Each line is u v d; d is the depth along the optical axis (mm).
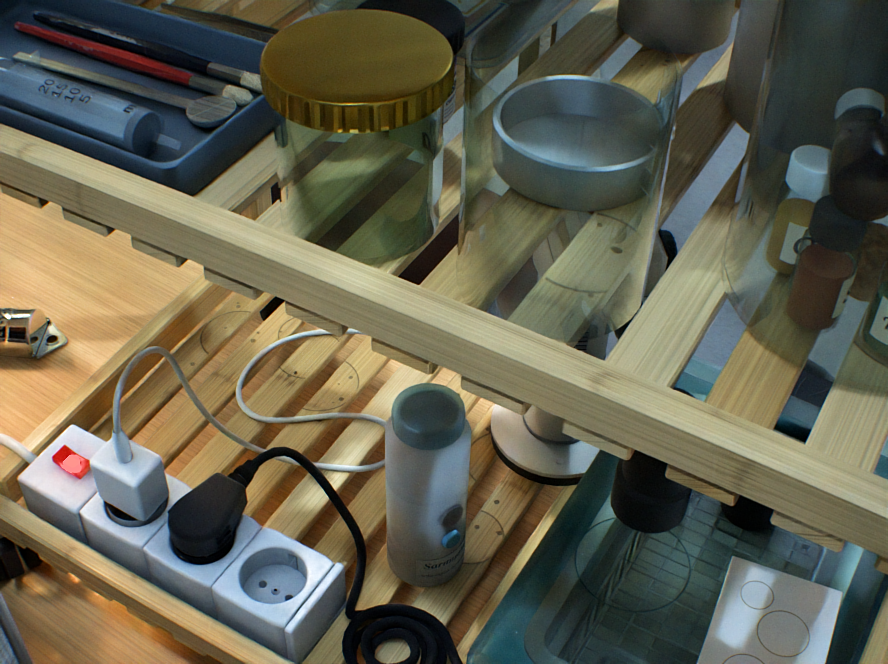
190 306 870
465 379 404
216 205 466
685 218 1914
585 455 783
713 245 457
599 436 388
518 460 783
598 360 382
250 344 869
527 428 794
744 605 593
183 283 1030
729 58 559
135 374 840
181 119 501
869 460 384
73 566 713
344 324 417
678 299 435
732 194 481
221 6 584
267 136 499
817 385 1172
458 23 475
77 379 947
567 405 385
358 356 864
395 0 488
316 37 413
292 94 387
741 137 1753
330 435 914
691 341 420
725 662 570
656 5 541
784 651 575
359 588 718
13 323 950
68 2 556
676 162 495
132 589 695
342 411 830
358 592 716
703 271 446
